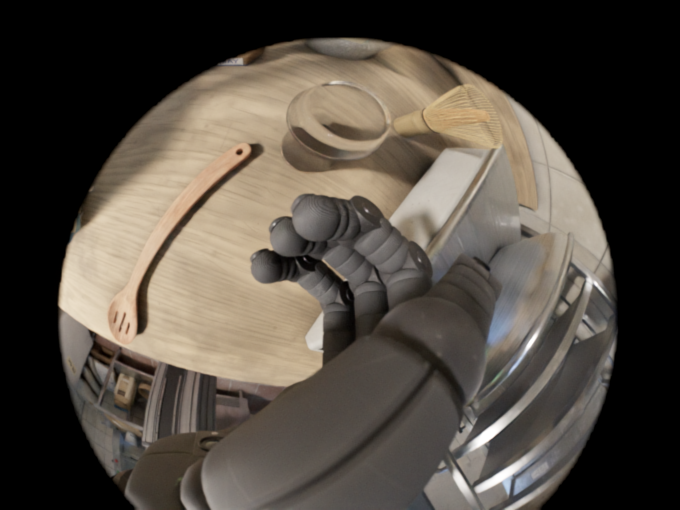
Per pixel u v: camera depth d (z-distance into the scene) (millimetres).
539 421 183
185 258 122
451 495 727
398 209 153
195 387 371
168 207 83
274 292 186
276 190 124
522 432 235
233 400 1386
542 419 174
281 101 61
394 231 52
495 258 123
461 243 102
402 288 53
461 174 97
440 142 120
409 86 54
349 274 72
